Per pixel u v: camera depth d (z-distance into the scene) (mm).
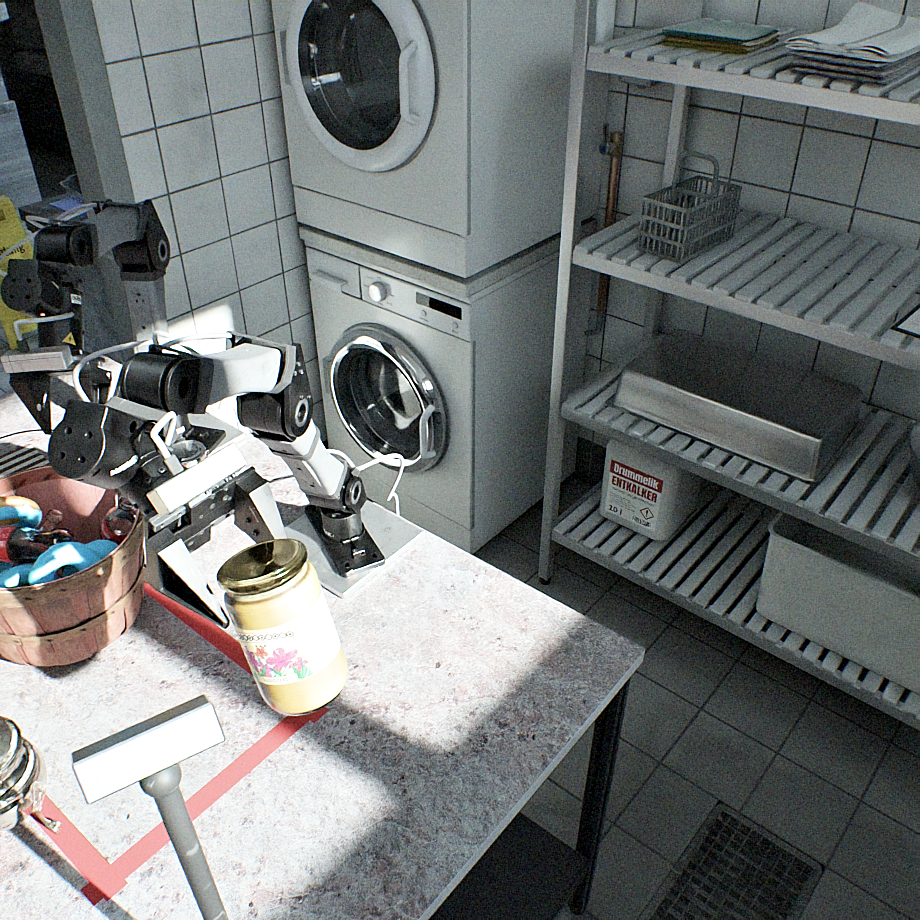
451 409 2252
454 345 2129
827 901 1677
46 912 922
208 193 2071
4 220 3560
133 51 1788
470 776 1062
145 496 805
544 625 1268
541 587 2421
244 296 2281
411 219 1997
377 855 978
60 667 1209
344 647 1237
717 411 1872
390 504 2665
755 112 1916
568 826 1825
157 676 1196
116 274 2000
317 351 2541
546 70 1901
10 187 3685
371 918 919
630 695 2108
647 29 1960
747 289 1633
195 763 1080
